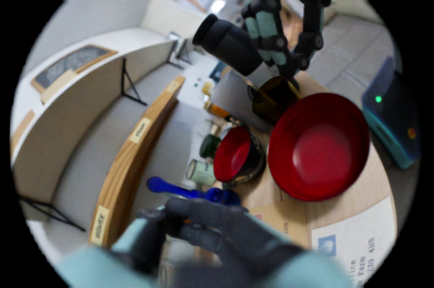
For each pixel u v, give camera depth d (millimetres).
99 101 288
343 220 58
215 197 204
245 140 261
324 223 79
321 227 79
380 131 190
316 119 120
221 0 2518
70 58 237
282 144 146
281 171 130
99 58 398
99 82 240
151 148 401
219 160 272
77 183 182
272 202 166
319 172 103
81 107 200
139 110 460
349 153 73
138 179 319
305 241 85
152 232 55
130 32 813
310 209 106
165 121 498
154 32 1138
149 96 532
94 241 82
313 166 114
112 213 140
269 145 138
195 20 1057
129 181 240
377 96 173
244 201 223
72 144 196
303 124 135
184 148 501
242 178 181
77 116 193
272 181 187
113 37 599
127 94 440
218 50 153
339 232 54
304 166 125
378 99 168
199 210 94
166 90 396
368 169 53
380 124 176
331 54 645
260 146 191
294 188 108
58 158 131
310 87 172
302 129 139
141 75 537
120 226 205
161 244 52
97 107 290
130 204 263
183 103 646
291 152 146
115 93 378
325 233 69
